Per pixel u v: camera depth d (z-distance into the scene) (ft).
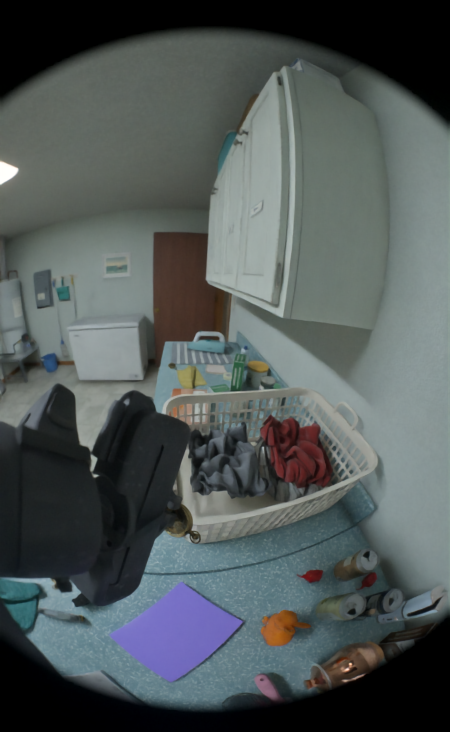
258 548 1.175
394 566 0.620
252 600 0.768
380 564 0.771
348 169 0.725
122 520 0.344
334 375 1.940
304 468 1.357
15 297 6.535
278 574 0.946
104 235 7.330
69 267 7.662
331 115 0.452
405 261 0.908
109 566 0.274
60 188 3.337
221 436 1.773
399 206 0.754
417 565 0.417
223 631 0.528
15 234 5.552
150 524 0.418
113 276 8.314
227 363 4.245
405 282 0.962
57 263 7.401
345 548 1.026
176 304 8.951
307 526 1.309
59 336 9.164
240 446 1.744
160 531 0.530
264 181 1.070
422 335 0.888
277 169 0.846
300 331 2.598
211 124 1.830
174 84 0.728
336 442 1.840
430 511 0.579
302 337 2.557
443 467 0.608
